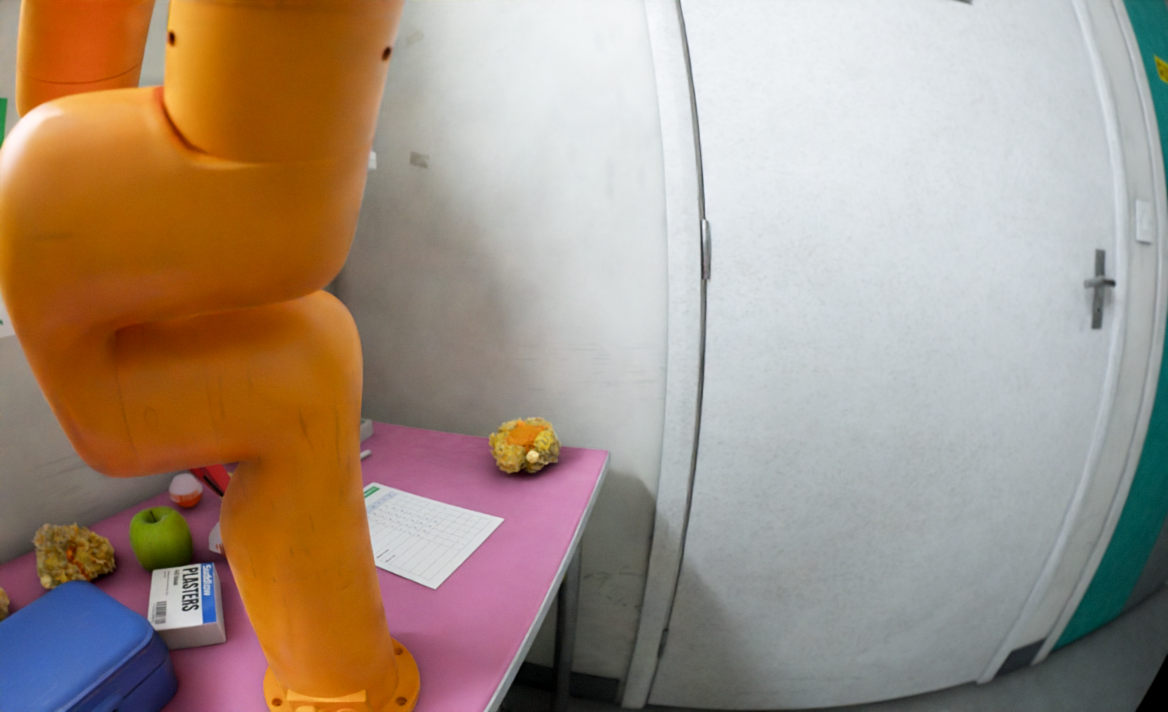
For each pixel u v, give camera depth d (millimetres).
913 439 548
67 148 107
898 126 502
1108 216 272
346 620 239
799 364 631
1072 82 271
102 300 129
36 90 160
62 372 136
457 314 863
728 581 715
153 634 244
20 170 99
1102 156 258
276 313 222
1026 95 352
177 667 273
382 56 151
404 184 869
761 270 641
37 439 413
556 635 750
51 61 153
